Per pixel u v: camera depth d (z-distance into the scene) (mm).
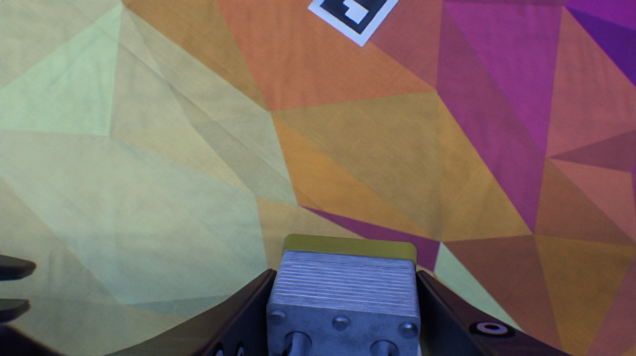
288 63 471
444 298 109
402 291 123
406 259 136
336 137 459
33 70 470
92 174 454
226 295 437
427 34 475
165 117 463
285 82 468
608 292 436
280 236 445
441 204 449
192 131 461
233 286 438
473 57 471
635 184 451
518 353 76
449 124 461
